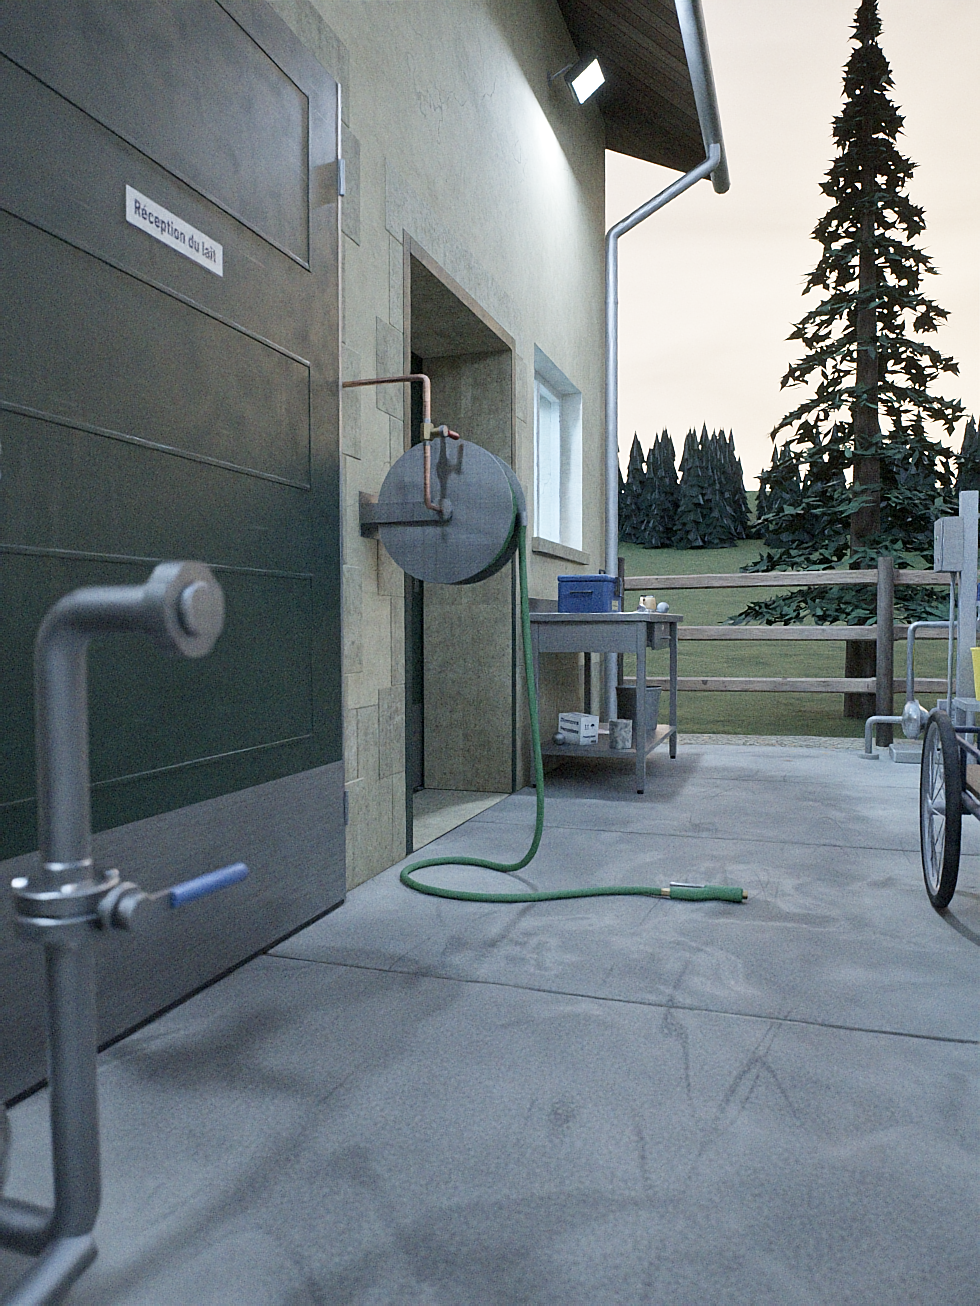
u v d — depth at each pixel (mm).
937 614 6897
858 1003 1935
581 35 5411
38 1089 1564
